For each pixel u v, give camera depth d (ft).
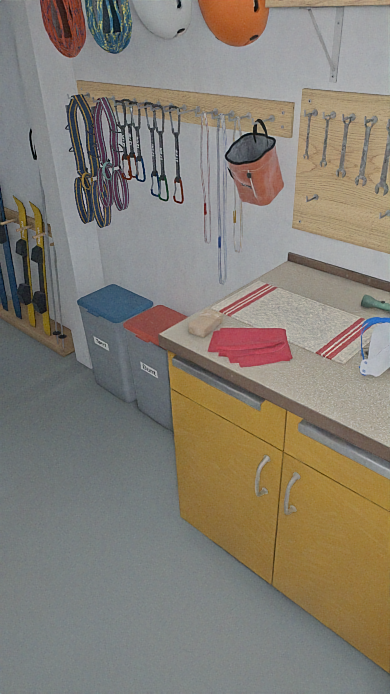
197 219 6.705
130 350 7.689
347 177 5.016
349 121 4.659
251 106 5.389
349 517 4.163
